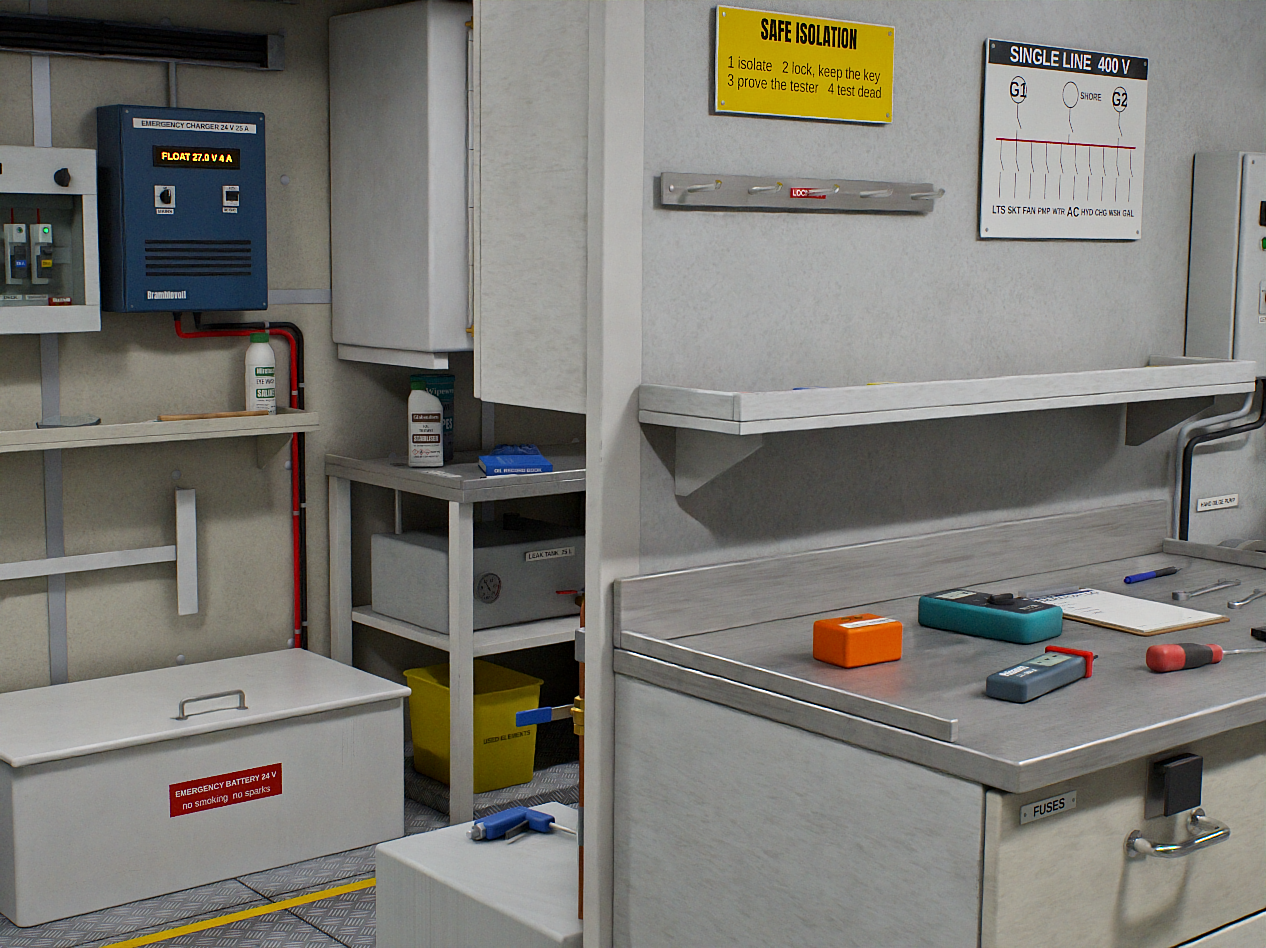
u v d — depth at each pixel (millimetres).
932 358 2351
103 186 4016
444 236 4101
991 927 1642
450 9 4049
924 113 2293
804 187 2153
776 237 2148
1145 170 2607
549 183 2092
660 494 2072
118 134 3936
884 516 2322
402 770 4058
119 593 4173
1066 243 2507
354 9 4411
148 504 4197
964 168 2353
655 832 2009
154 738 3644
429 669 4472
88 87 4003
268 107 4290
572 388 2086
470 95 4075
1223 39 2700
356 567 4578
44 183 3818
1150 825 1783
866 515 2300
